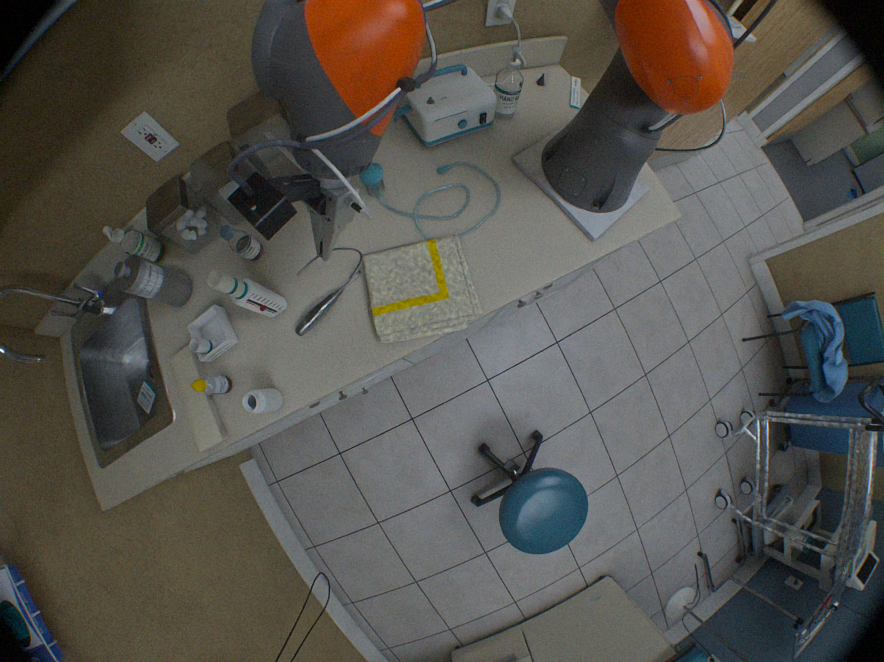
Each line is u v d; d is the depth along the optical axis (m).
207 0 0.219
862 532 0.492
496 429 1.448
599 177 0.503
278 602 0.974
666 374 1.481
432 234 0.595
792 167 1.725
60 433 0.479
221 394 0.557
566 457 1.434
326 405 1.163
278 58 0.167
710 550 1.356
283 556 1.202
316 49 0.160
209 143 0.483
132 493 0.524
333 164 0.268
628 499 1.407
